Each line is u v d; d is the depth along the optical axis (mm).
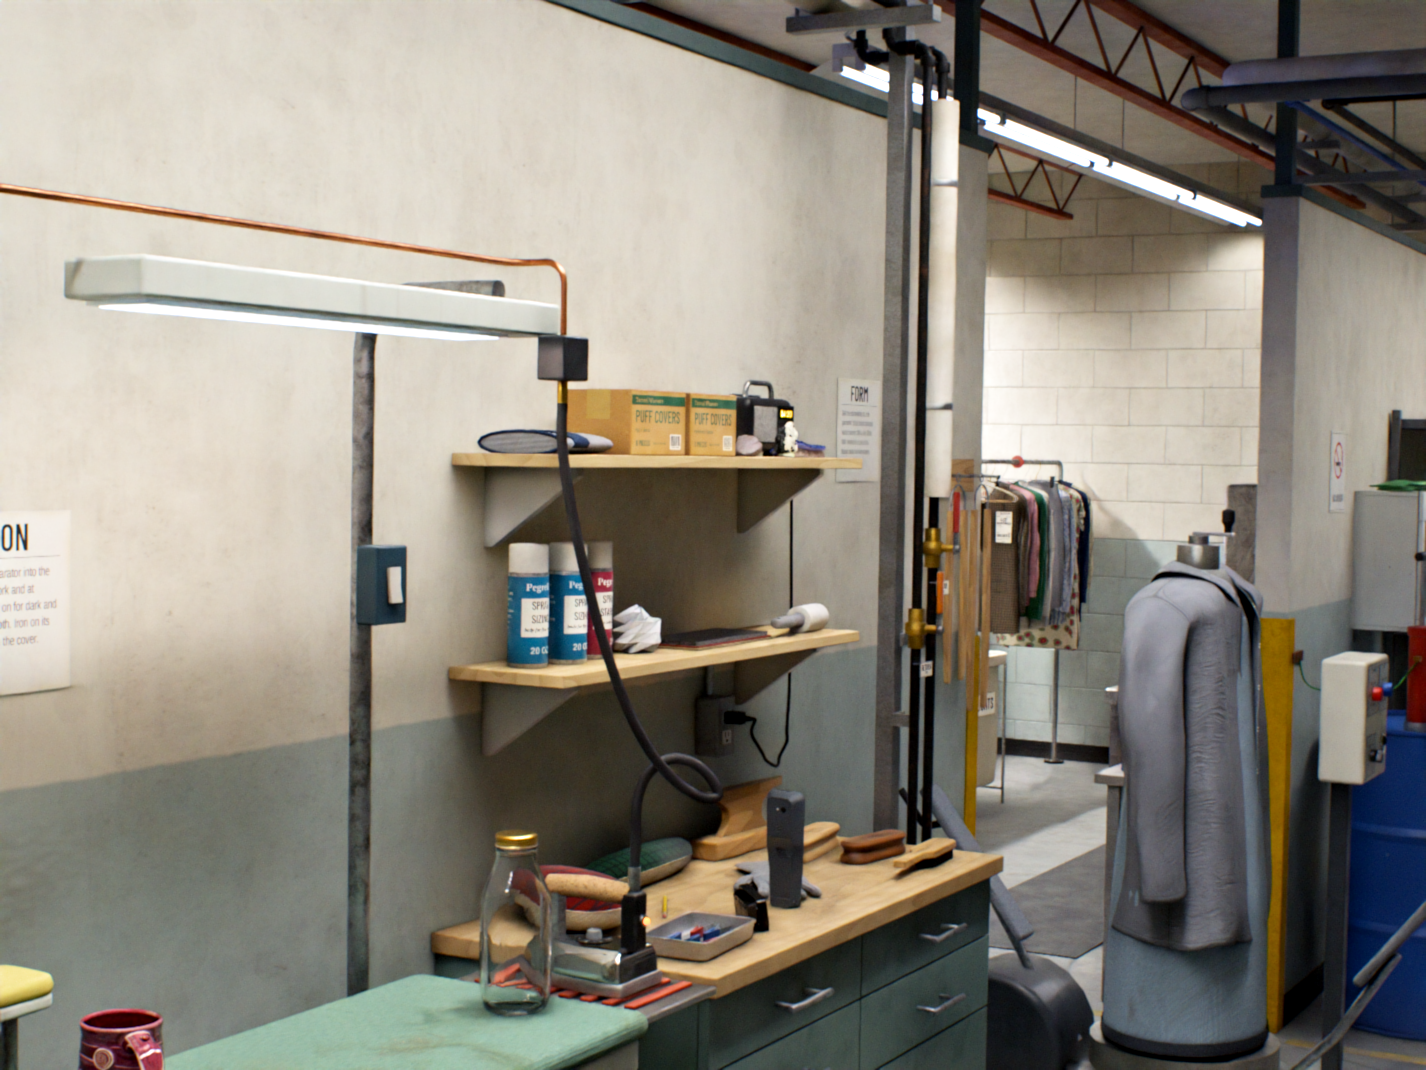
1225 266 10922
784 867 3546
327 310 2432
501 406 3445
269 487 2961
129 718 2739
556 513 3596
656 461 3449
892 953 3657
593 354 3680
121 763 2729
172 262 2211
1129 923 4328
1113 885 4404
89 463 2663
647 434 3519
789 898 3541
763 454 4185
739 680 4157
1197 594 4223
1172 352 11074
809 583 4440
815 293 4418
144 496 2750
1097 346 11276
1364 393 6731
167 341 2776
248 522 2926
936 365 4241
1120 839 4384
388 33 3155
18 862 2582
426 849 3308
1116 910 4381
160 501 2775
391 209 3177
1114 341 11229
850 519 4602
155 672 2778
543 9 3509
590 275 3663
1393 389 7117
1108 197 11224
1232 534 4374
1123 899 4353
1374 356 6842
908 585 4884
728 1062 3149
